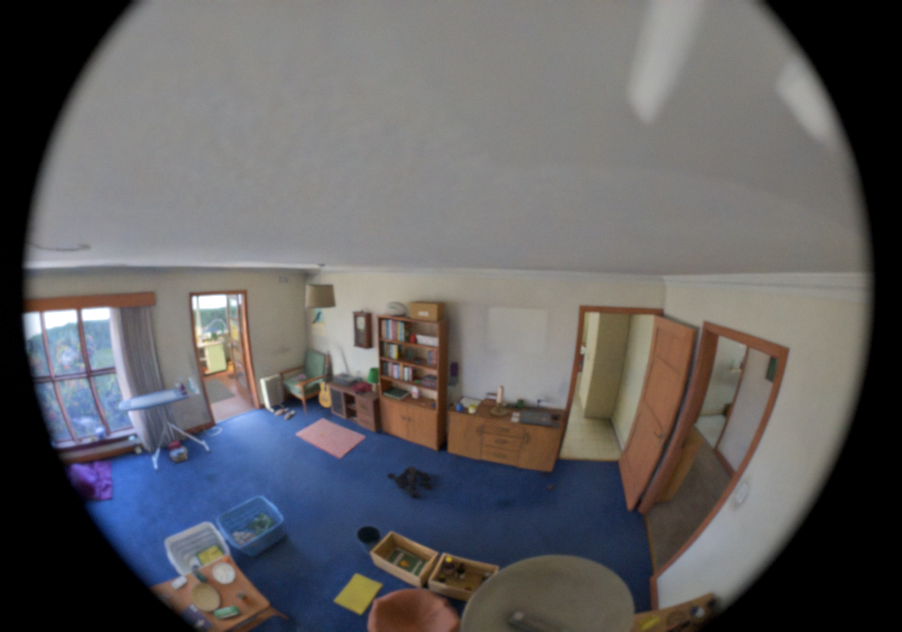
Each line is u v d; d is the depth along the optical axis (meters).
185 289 2.111
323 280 3.994
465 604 0.761
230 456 1.852
